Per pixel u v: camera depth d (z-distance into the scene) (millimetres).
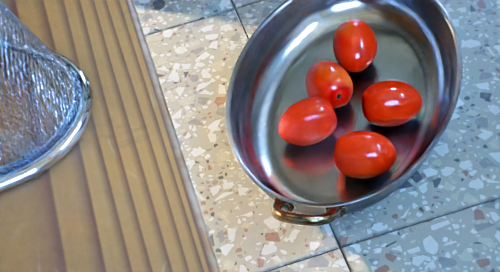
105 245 441
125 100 503
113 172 470
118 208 454
